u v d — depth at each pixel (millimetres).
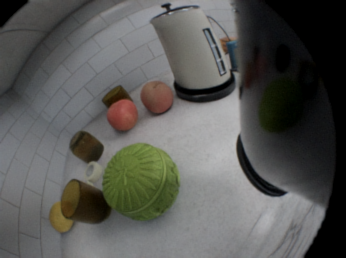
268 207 92
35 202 237
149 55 389
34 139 339
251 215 103
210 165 176
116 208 140
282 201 79
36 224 196
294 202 62
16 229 122
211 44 148
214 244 109
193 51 168
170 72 420
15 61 138
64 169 432
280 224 64
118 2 183
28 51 168
